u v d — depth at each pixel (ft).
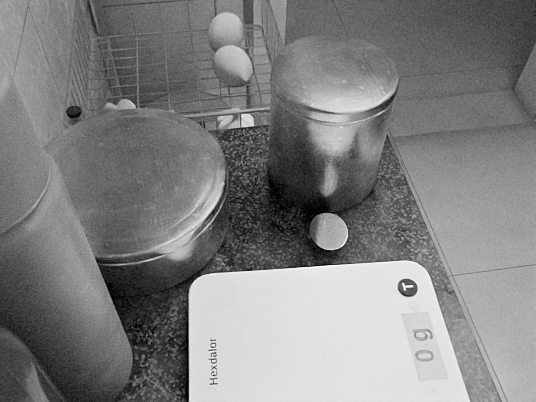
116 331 1.359
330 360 1.491
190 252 1.627
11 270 0.929
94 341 1.245
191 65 4.898
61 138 1.788
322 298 1.610
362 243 1.807
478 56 6.904
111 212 1.586
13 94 0.811
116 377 1.424
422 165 5.724
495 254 5.030
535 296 4.758
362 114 1.557
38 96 2.555
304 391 1.438
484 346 4.465
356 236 1.824
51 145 1.769
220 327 1.551
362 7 7.591
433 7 7.600
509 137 5.992
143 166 1.693
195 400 1.421
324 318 1.570
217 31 2.962
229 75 2.779
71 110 2.179
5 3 2.232
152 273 1.601
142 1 4.365
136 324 1.620
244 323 1.559
